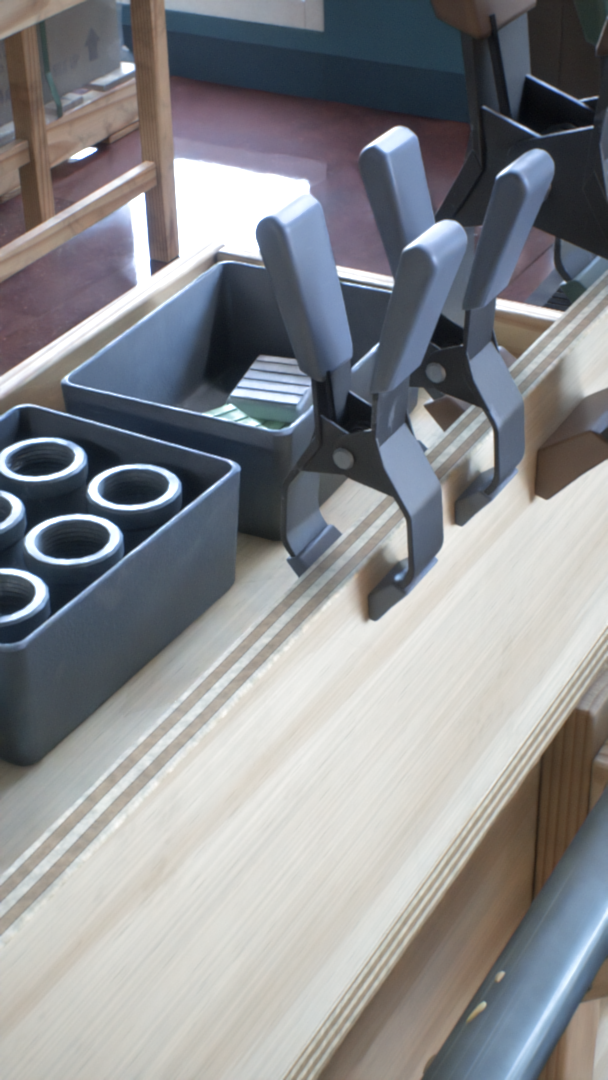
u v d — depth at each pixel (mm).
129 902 364
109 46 3570
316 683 420
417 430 752
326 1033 484
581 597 594
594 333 538
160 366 749
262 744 402
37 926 334
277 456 655
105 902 355
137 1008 379
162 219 3049
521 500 517
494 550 507
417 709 484
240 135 3623
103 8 3520
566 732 628
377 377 400
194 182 3409
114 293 2990
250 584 657
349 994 492
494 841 617
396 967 559
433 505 426
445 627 487
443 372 451
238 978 422
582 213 475
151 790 361
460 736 521
